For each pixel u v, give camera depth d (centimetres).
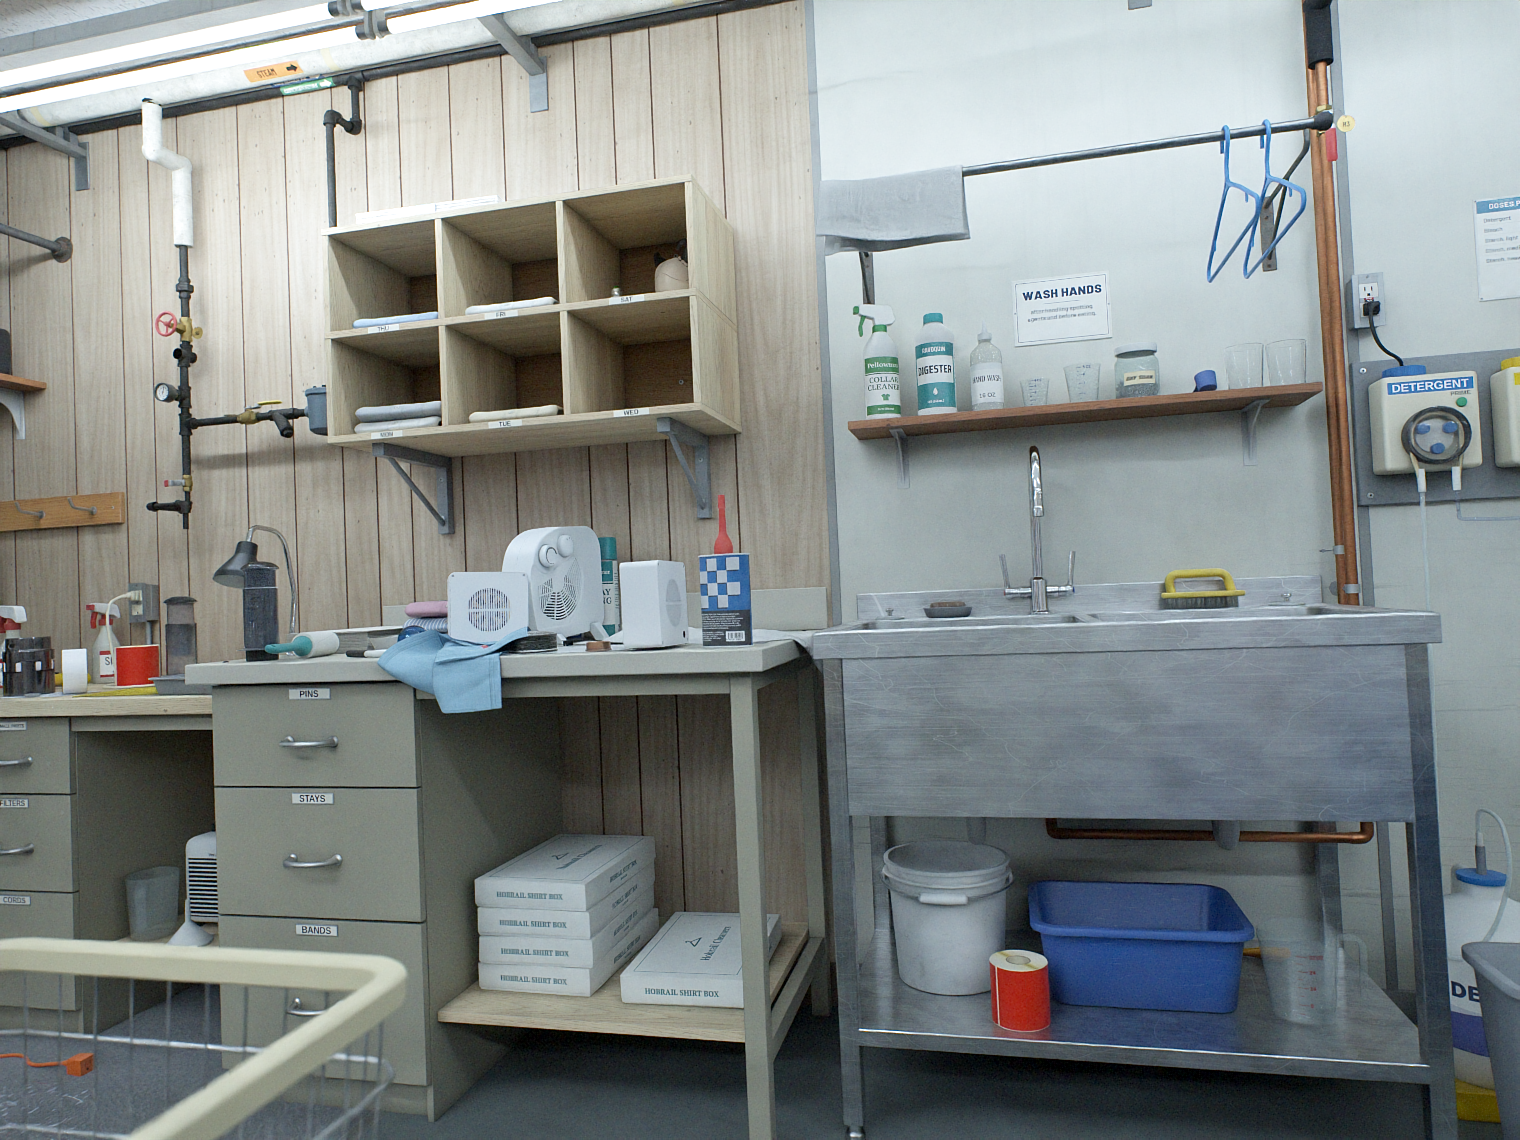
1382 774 155.2
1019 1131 177.2
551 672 178.9
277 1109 196.6
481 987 201.3
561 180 254.8
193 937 234.7
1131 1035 168.8
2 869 236.5
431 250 244.5
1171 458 218.4
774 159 241.3
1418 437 197.3
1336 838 200.5
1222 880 214.4
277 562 273.3
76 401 290.9
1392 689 155.1
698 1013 185.3
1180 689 162.5
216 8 202.7
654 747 246.1
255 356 276.2
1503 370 196.7
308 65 253.0
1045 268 225.6
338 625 268.4
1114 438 221.3
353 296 239.8
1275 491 213.3
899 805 173.2
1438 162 206.9
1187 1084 190.9
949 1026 175.3
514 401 254.4
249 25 200.5
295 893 195.0
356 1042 191.2
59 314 293.0
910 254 233.0
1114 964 178.9
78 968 93.8
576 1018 185.4
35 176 296.0
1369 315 198.2
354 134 263.8
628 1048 216.4
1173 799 162.5
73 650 241.5
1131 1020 174.5
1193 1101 184.7
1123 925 202.2
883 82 235.2
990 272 228.5
